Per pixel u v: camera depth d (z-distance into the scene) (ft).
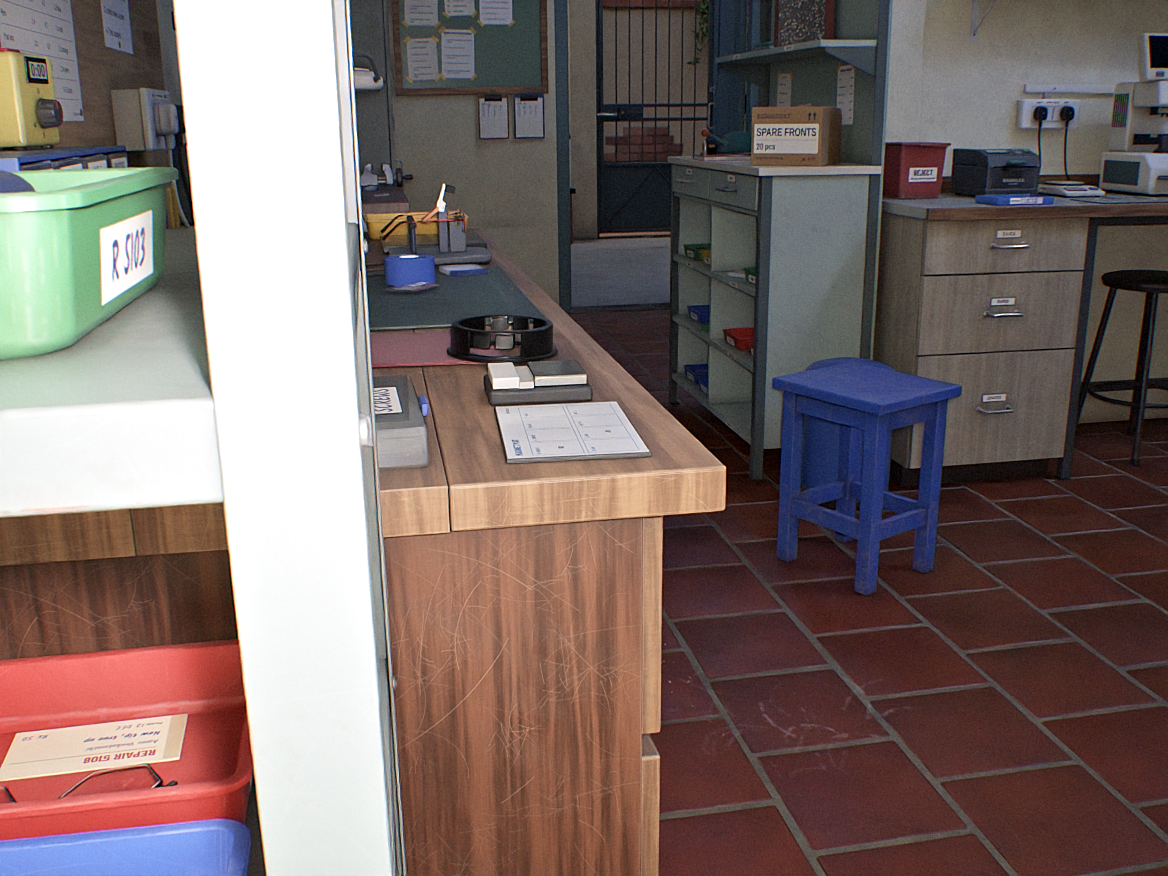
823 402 8.113
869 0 10.008
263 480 0.782
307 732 0.841
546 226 19.280
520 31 18.281
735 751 6.108
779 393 10.455
